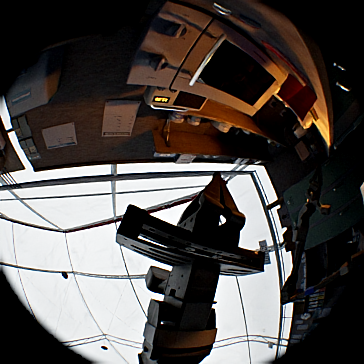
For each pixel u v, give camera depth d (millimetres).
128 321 2833
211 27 134
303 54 55
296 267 303
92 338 1522
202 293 85
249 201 2961
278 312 1502
